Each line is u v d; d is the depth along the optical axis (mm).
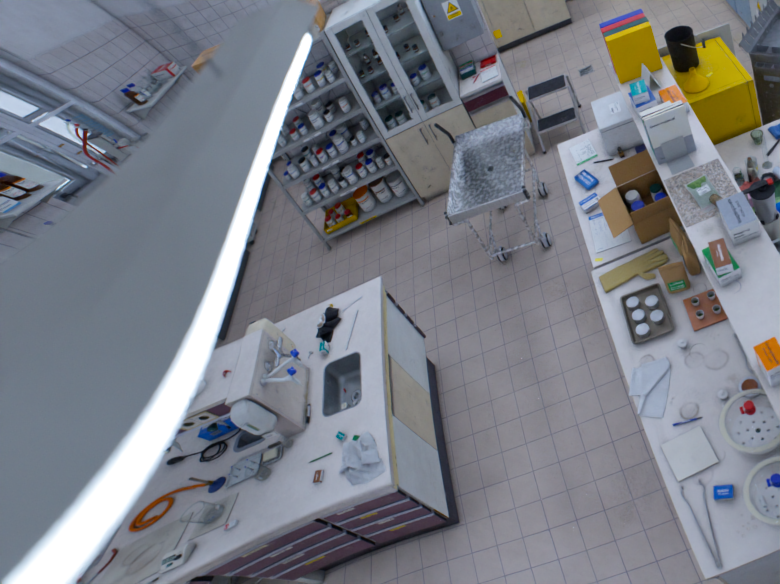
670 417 2802
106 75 5137
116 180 492
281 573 2808
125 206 456
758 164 3881
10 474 305
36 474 307
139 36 5640
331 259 5172
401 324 3799
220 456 2831
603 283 3386
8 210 3987
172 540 2552
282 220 5731
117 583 2476
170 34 5739
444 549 3197
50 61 4809
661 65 3935
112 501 330
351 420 2922
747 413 2452
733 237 2837
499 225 5150
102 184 490
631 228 3665
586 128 5882
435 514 3022
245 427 2566
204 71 661
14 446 312
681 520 2441
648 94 3557
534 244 4941
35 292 387
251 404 2582
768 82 4625
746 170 3860
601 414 3821
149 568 2487
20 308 376
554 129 5954
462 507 3405
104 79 5103
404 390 3402
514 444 3716
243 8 5903
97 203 466
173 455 2883
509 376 4093
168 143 533
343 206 5443
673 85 3683
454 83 4985
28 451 312
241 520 2561
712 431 2728
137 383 348
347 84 4870
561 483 3499
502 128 4911
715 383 2900
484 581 3046
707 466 2598
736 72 3973
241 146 546
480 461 3639
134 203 458
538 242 4589
